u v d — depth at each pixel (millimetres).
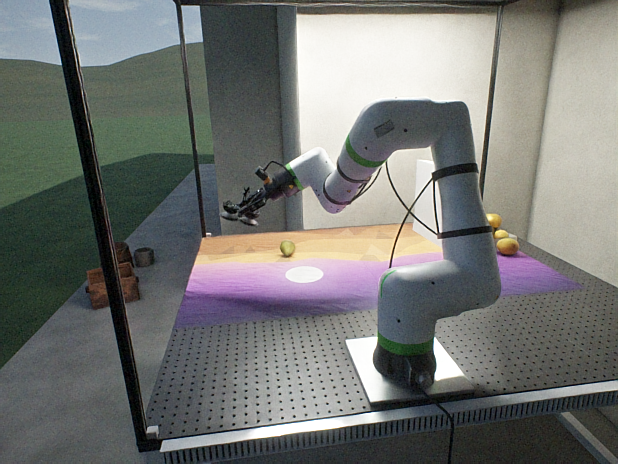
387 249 1802
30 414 2028
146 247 3911
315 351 1092
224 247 1878
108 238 687
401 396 904
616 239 1798
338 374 999
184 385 975
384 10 1955
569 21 1993
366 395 920
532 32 2067
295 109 2299
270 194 1393
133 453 1787
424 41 2019
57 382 2256
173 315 2928
